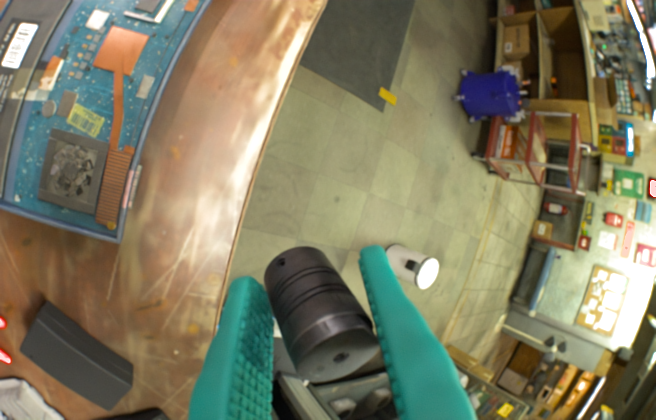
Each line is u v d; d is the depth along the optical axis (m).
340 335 0.058
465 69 1.508
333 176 1.183
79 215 0.158
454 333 2.319
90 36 0.123
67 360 0.140
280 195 1.069
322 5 0.244
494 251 2.393
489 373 1.845
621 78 3.466
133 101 0.165
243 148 0.241
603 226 2.406
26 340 0.112
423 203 1.561
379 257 0.069
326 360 0.061
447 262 1.874
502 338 3.724
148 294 0.216
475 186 1.888
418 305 1.791
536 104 1.362
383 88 1.220
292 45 0.239
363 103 1.183
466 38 1.534
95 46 0.129
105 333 0.192
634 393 0.990
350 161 1.214
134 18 0.141
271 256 1.104
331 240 1.252
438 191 1.622
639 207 1.916
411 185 1.469
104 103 0.151
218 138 0.226
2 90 0.080
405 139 1.373
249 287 0.073
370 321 0.069
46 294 0.151
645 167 1.838
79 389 0.146
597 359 1.989
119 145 0.168
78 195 0.153
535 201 3.019
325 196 1.183
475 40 1.603
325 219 1.209
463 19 1.487
